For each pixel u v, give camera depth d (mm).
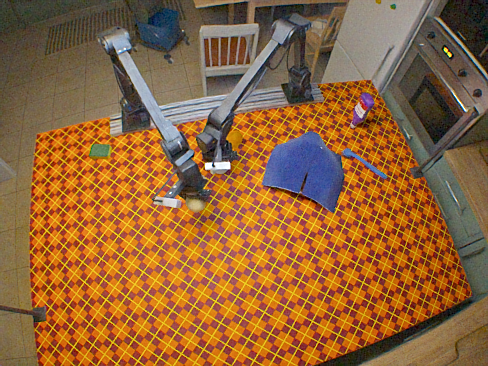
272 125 1484
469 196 1399
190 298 1110
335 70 2330
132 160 1348
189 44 2960
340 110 1563
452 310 1418
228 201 1295
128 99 1202
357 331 1089
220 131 1093
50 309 1030
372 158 1445
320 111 1548
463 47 1246
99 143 1376
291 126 1490
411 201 1357
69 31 3062
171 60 2801
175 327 1057
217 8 3336
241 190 1322
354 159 1434
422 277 1197
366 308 1131
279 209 1295
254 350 1041
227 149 1240
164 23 2822
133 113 1327
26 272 1896
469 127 1320
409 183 1400
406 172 1426
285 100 1525
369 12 1711
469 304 1243
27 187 2188
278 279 1166
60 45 2945
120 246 1174
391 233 1280
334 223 1284
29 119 2483
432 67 1386
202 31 1861
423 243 1267
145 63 2851
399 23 1498
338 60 2243
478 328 1091
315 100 1552
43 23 3149
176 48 2969
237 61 2268
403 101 1767
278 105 1528
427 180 1755
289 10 3415
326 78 2506
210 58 2136
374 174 1406
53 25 3126
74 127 1408
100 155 1312
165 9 2661
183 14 3245
